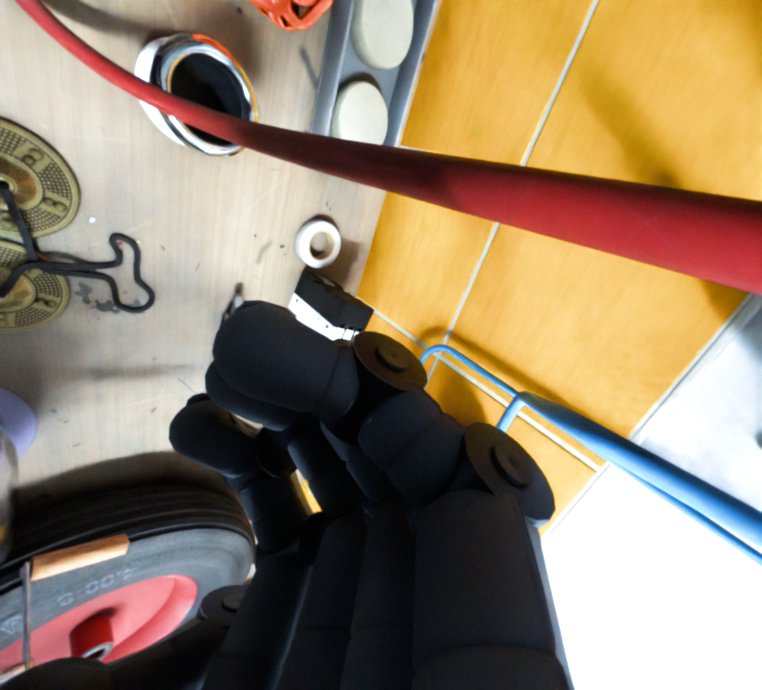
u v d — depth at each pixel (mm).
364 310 348
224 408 66
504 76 308
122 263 262
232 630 61
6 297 220
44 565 207
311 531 76
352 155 83
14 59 182
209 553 395
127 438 343
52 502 326
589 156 266
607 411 275
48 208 217
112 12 196
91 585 300
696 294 230
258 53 250
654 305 247
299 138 100
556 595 329
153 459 377
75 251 240
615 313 264
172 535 346
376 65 291
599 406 279
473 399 366
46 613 284
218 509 405
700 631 253
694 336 233
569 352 291
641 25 236
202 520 378
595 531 298
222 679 54
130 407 328
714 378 233
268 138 112
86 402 299
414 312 414
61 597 286
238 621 62
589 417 285
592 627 308
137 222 255
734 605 238
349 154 83
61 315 254
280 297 375
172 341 321
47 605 280
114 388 308
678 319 238
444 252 373
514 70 301
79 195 225
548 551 330
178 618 451
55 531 293
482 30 318
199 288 311
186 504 377
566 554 318
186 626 69
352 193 366
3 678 164
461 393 376
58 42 171
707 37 214
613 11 247
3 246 214
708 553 245
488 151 326
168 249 278
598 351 275
